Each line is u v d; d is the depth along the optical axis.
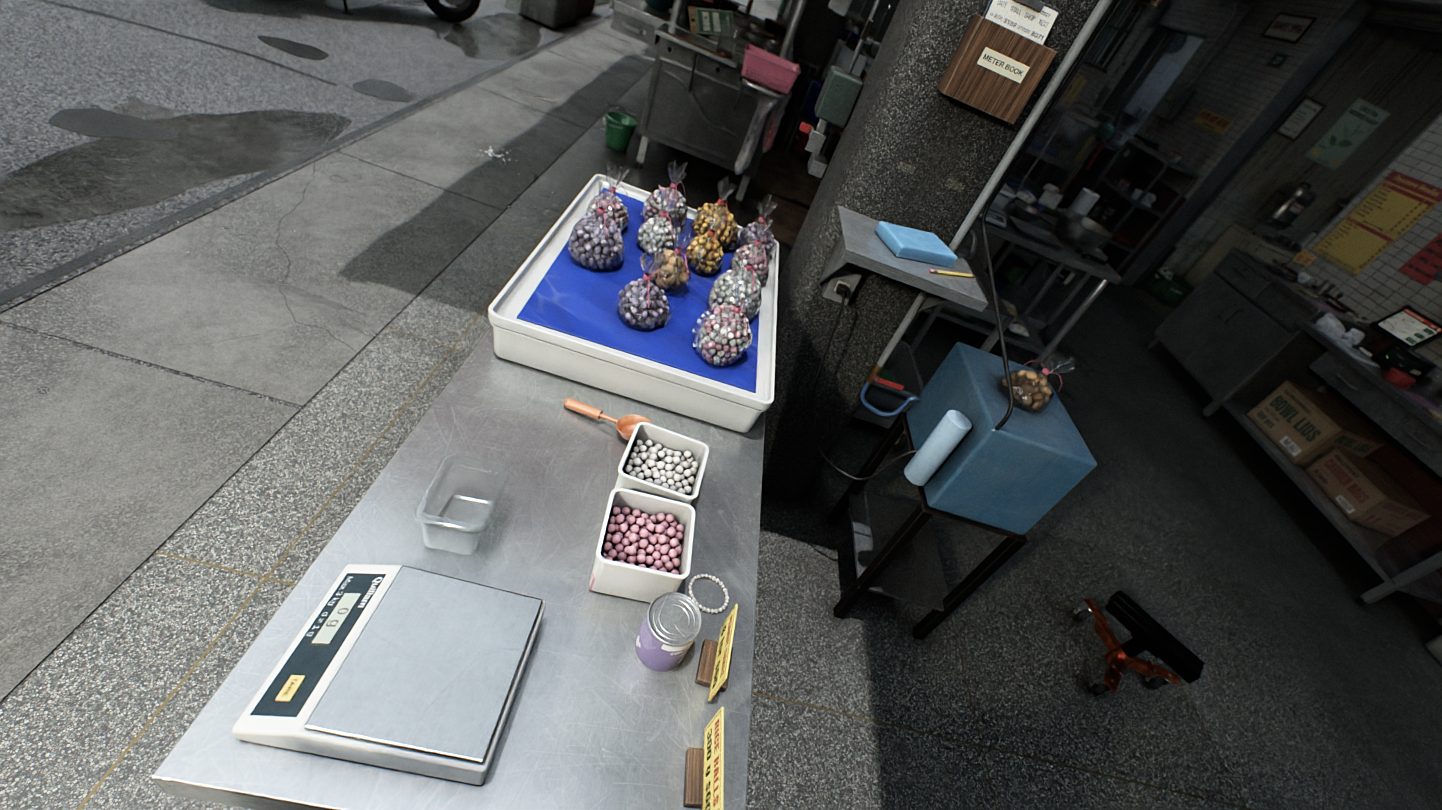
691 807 0.685
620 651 0.793
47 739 1.004
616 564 0.791
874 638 1.744
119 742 1.032
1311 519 3.404
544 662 0.749
